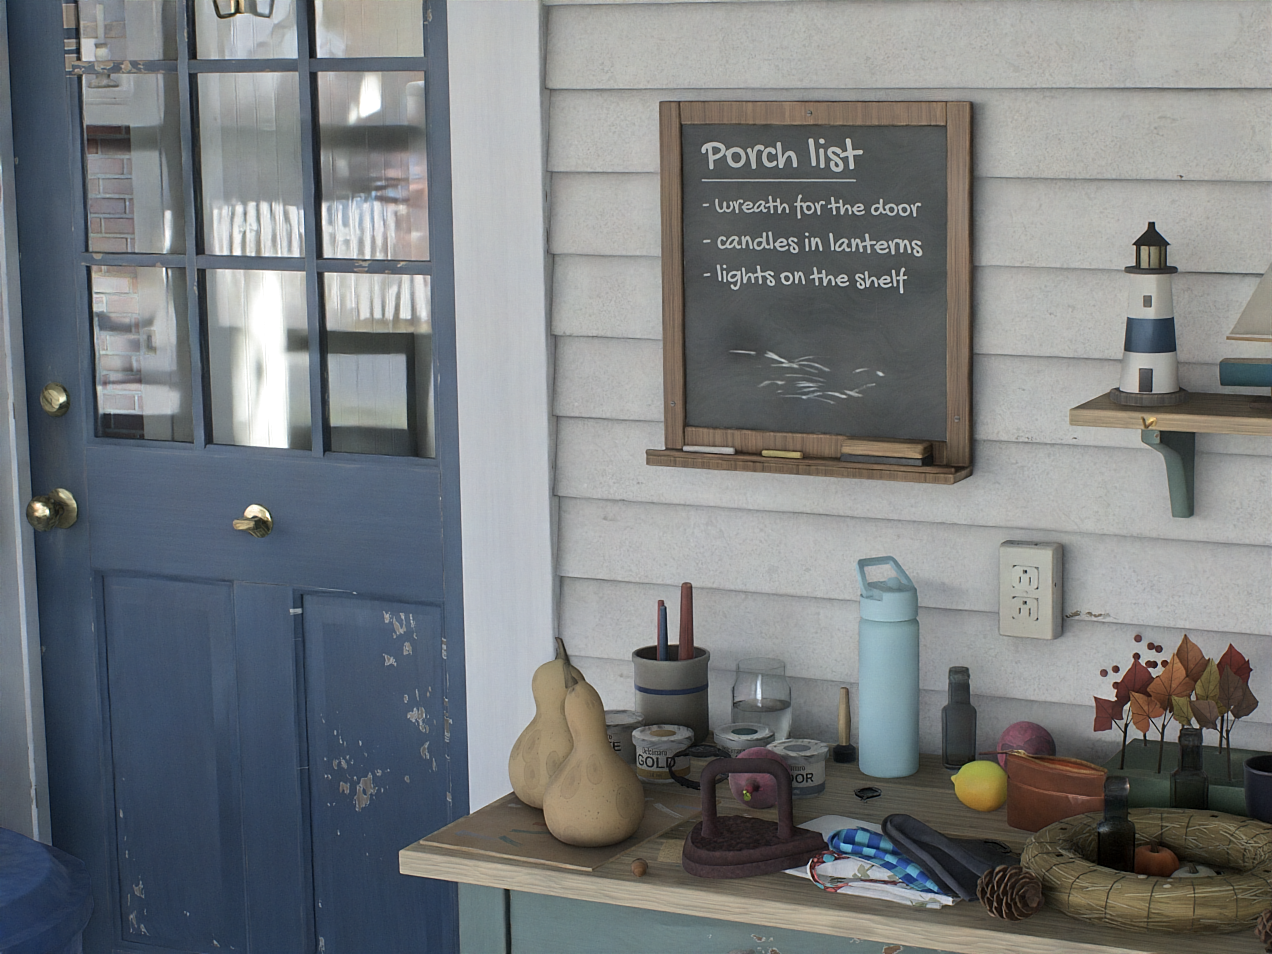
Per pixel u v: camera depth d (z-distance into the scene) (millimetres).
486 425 3730
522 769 3249
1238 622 3327
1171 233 3292
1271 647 3325
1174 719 3201
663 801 3299
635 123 3585
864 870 2959
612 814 3092
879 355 3461
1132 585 3385
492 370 3712
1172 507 3308
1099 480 3384
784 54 3474
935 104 3367
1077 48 3307
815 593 3569
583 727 3109
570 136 3627
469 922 3164
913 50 3399
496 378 3711
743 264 3524
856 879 2967
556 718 3252
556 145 3636
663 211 3553
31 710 4318
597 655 3726
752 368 3542
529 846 3131
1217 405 3187
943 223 3396
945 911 2894
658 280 3608
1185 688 3179
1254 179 3230
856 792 3313
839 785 3367
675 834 3180
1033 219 3367
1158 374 3193
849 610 3565
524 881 3069
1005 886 2840
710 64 3519
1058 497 3408
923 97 3409
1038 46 3328
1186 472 3282
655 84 3553
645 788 3369
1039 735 3350
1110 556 3396
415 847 3147
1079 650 3432
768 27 3483
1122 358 3337
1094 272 3350
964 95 3386
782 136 3472
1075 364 3378
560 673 3243
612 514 3696
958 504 3465
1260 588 3315
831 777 3403
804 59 3462
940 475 3384
